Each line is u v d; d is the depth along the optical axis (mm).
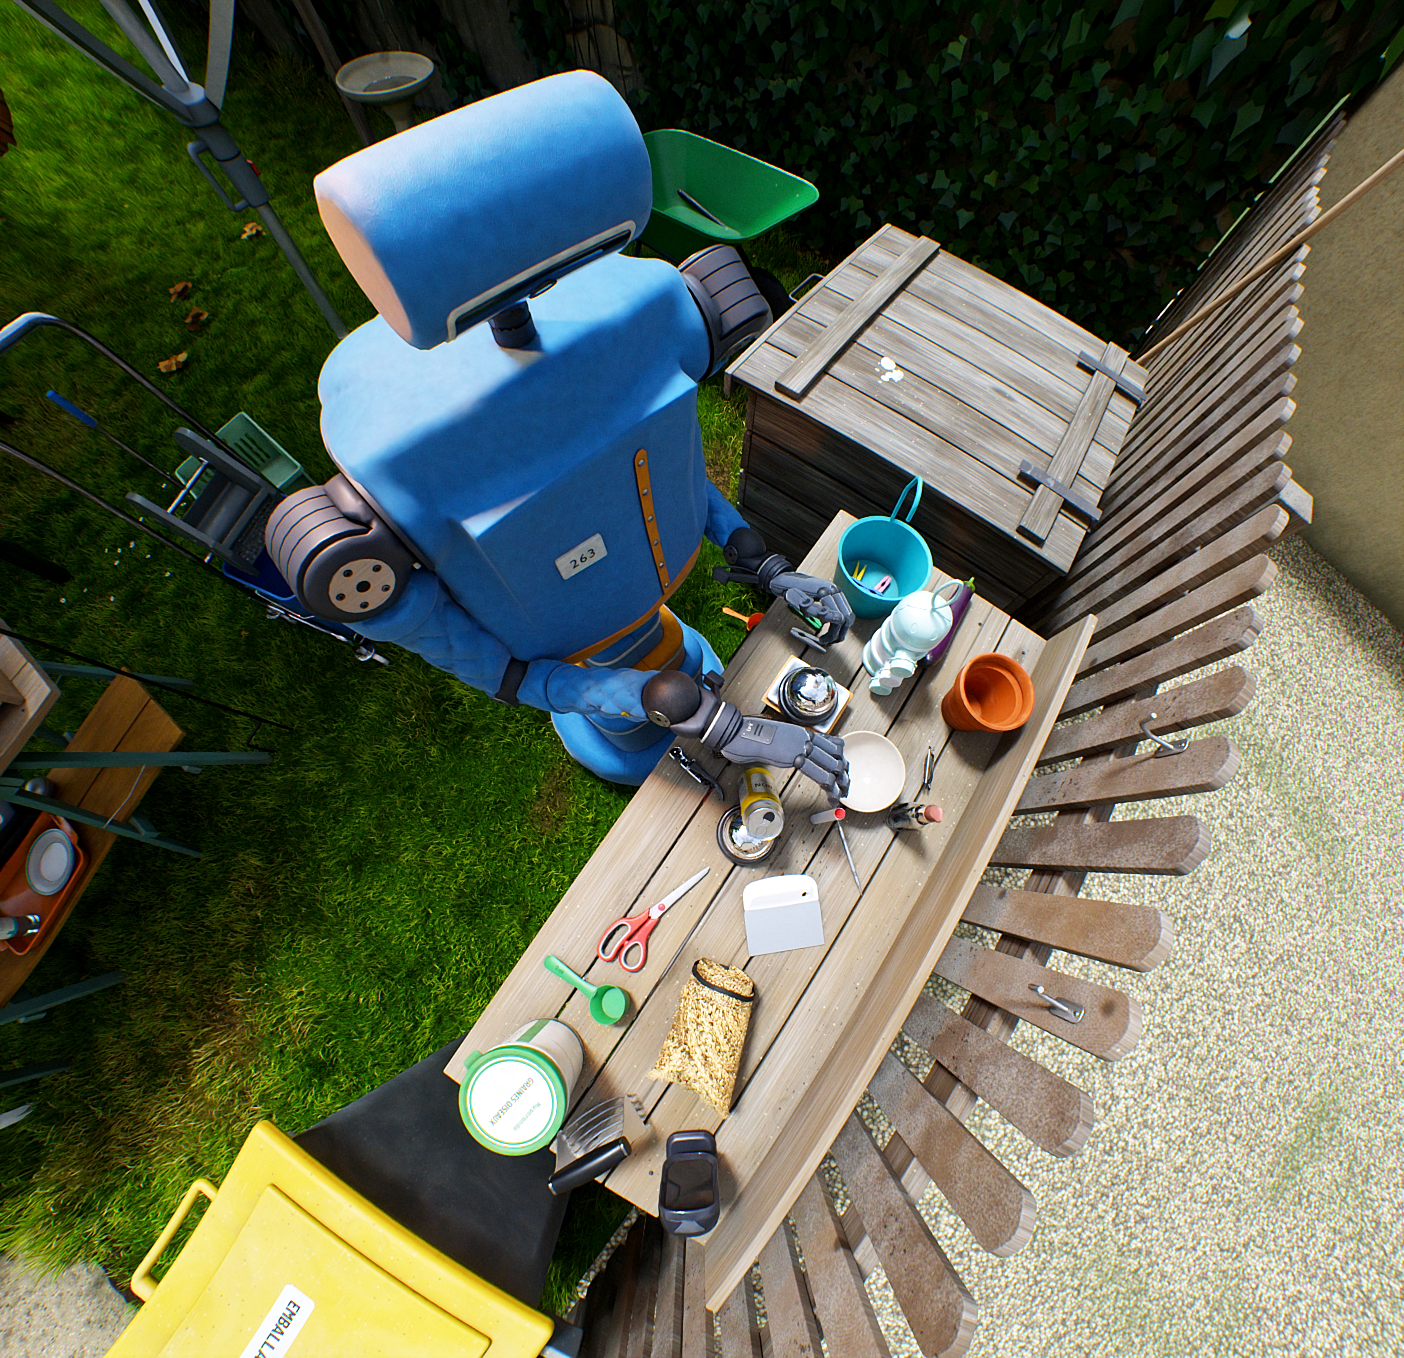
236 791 1480
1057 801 767
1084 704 858
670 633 1098
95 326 1897
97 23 2515
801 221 2331
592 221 278
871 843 791
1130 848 561
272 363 1881
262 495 1154
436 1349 480
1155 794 581
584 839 1524
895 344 1036
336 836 1467
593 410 446
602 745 1430
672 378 489
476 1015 1382
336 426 383
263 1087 1267
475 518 436
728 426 1943
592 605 676
